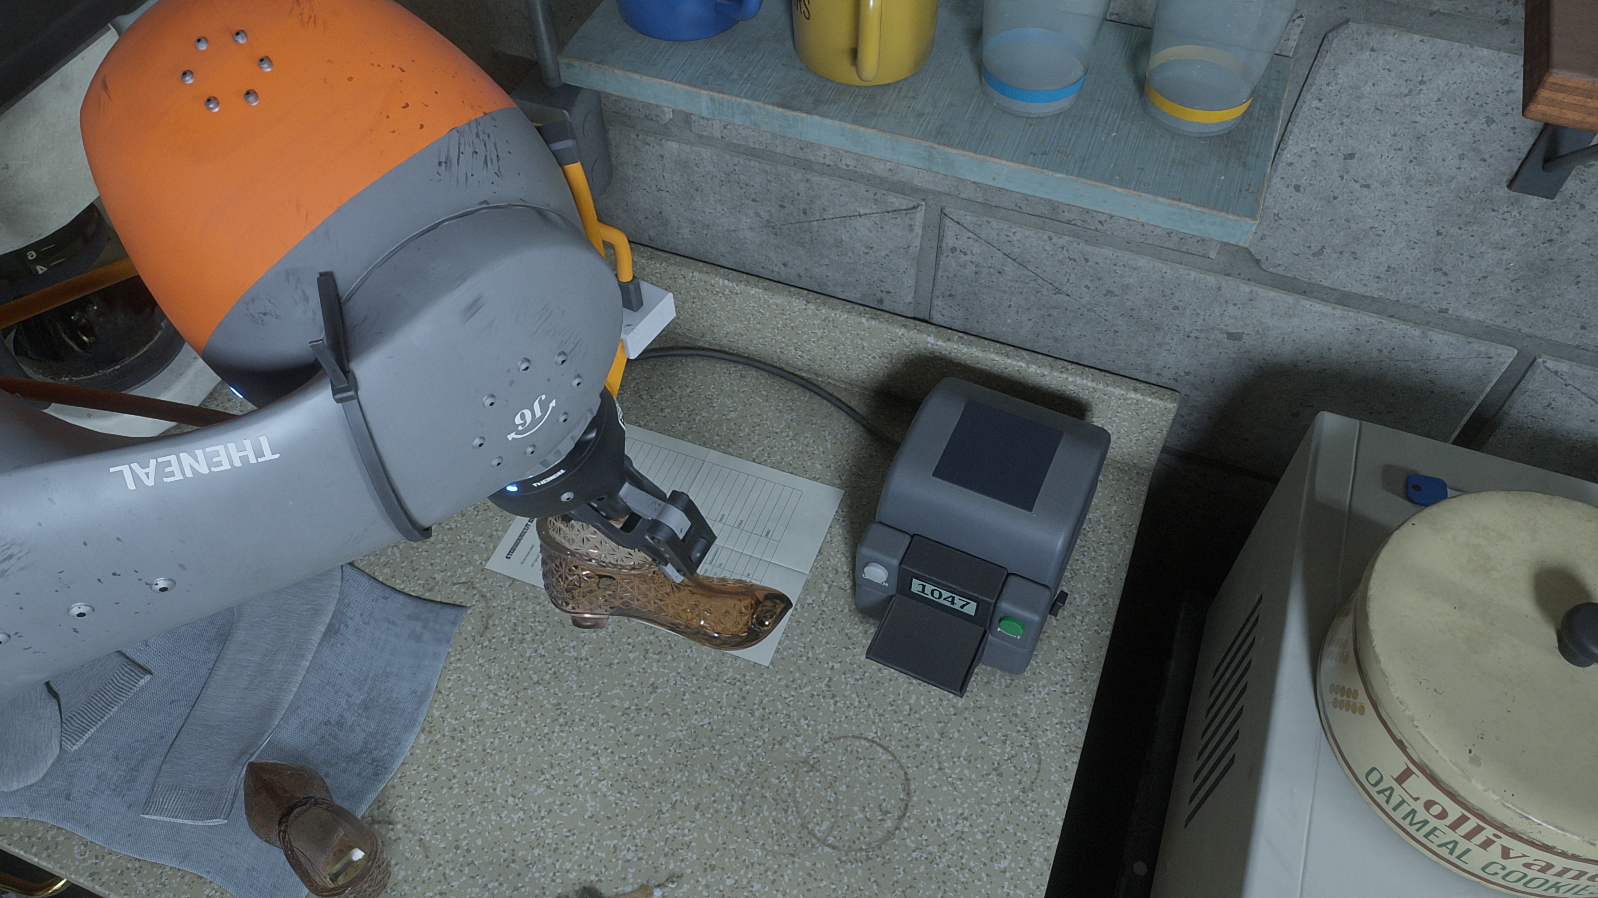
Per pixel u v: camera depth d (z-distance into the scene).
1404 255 0.743
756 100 0.649
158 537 0.311
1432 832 0.545
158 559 0.315
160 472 0.305
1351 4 0.644
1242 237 0.596
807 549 0.916
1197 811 0.722
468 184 0.342
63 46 0.786
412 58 0.347
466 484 0.360
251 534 0.322
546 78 0.860
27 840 0.784
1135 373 0.910
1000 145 0.623
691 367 1.032
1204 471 0.966
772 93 0.653
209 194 0.326
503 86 0.936
